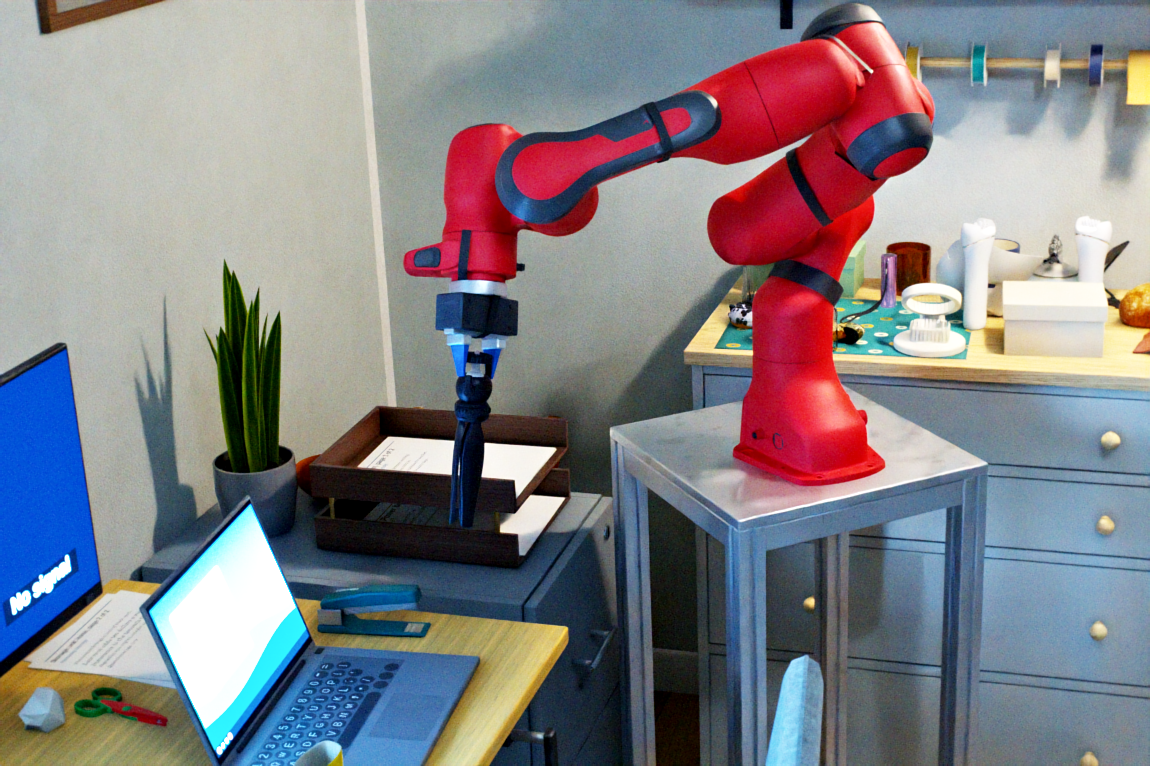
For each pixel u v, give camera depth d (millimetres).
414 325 3561
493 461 2751
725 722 3119
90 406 2548
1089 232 2858
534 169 1970
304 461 2909
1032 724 2950
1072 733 2935
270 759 2040
